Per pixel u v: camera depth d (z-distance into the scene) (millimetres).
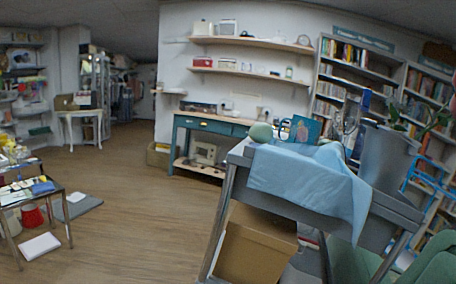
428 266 252
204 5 1756
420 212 183
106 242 1550
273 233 462
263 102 2015
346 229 319
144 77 6899
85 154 3493
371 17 758
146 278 1268
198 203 2071
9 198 1135
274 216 529
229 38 1686
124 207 1977
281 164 336
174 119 2289
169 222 1777
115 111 5915
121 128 5874
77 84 3499
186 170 2880
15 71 2967
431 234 1063
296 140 455
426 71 560
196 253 1456
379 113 1197
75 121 3921
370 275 446
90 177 2599
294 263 639
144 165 3002
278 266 472
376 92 1014
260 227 482
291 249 431
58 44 3135
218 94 2276
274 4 1331
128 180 2520
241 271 546
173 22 2072
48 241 1511
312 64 1469
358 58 988
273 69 1760
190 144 2816
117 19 2751
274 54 1664
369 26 829
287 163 329
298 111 1820
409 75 705
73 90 3585
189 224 1756
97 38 3920
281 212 400
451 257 185
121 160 3191
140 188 2333
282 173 342
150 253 1456
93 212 1898
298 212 376
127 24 3011
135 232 1655
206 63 2035
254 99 2056
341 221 322
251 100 2085
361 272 494
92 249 1483
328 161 343
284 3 1261
